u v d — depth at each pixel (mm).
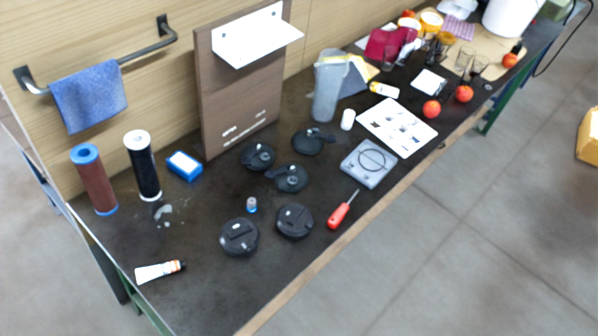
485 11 2208
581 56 3797
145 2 1056
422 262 2258
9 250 2009
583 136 2945
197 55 1086
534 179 2754
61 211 2167
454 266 2268
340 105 1684
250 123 1471
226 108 1313
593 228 2558
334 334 1958
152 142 1392
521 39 2002
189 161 1367
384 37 1940
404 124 1662
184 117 1434
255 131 1529
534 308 2173
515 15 2070
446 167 2719
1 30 853
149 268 1141
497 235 2433
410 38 1971
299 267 1221
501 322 2101
